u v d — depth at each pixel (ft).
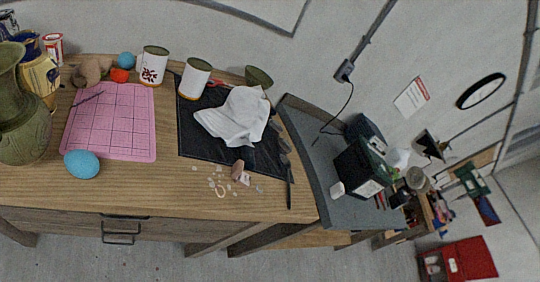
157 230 2.320
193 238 2.578
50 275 3.743
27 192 1.330
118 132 1.537
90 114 1.622
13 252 3.910
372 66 0.858
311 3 0.793
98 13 1.657
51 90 1.353
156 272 3.781
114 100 1.703
